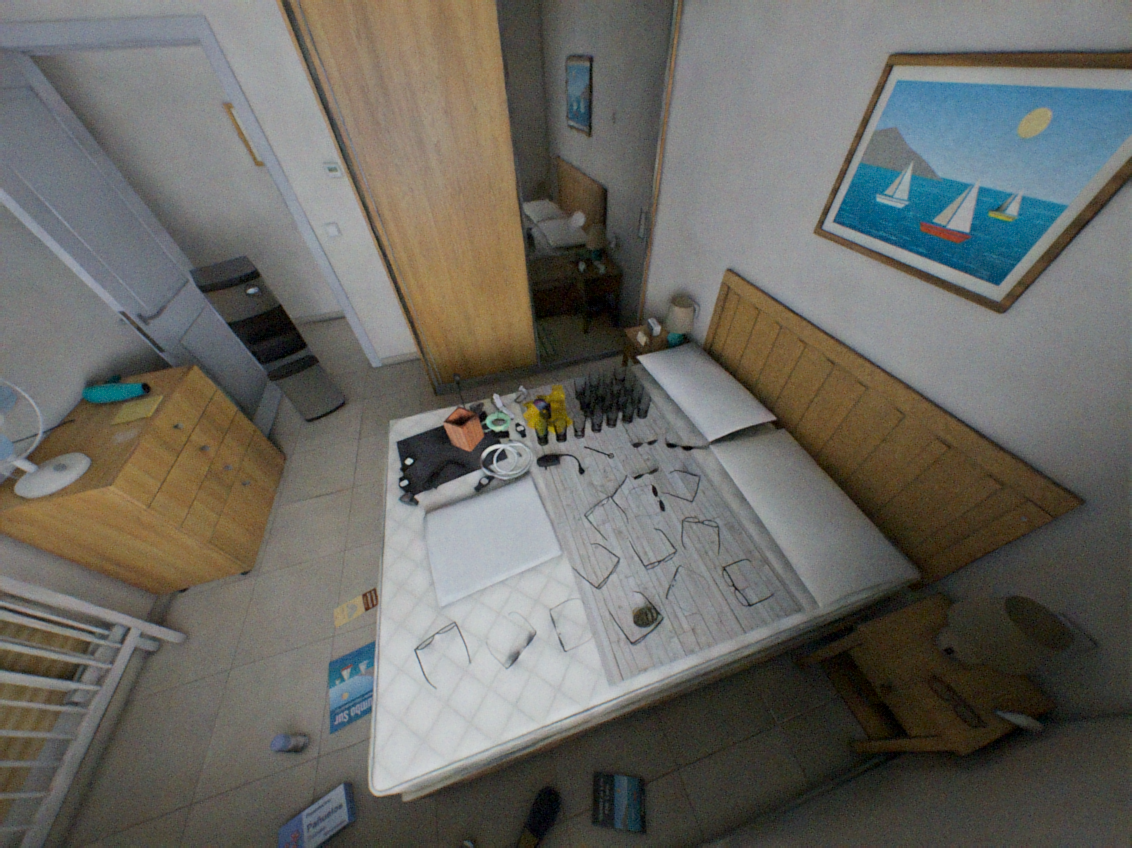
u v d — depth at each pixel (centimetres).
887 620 120.8
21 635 128.3
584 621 119.0
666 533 138.8
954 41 92.5
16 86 158.9
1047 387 91.5
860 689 137.4
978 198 94.6
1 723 118.8
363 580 191.3
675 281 240.6
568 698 105.1
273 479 224.9
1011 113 85.9
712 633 114.8
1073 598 96.1
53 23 162.4
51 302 168.7
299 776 139.7
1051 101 80.1
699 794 131.9
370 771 96.5
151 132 263.2
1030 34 81.1
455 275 236.9
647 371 208.4
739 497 148.7
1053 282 86.5
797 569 121.3
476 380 295.0
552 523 144.1
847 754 137.6
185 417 172.7
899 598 143.1
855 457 144.3
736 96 159.7
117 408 164.3
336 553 202.4
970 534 113.6
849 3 111.9
